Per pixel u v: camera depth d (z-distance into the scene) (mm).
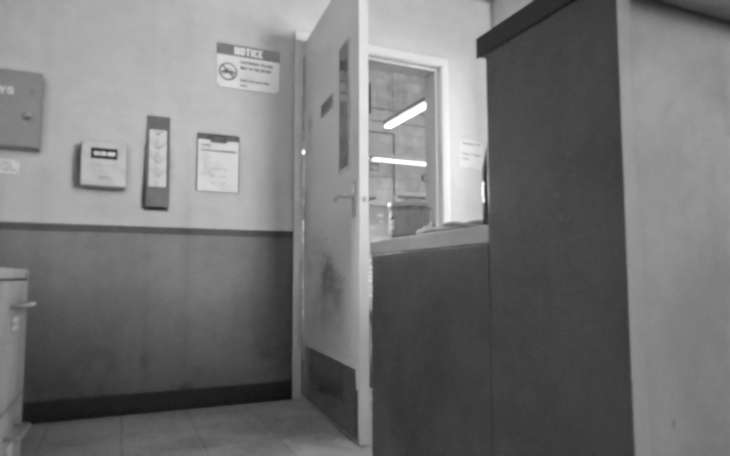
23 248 2551
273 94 3105
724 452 688
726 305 711
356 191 2274
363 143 2261
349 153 2368
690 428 666
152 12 2868
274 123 3095
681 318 674
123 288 2713
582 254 673
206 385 2839
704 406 679
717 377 693
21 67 2603
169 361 2774
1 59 2572
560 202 710
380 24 3425
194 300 2846
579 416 670
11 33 2597
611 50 643
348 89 2397
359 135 2258
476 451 857
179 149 2872
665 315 663
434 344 980
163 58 2873
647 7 691
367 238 2235
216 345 2874
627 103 634
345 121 2424
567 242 697
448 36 3631
